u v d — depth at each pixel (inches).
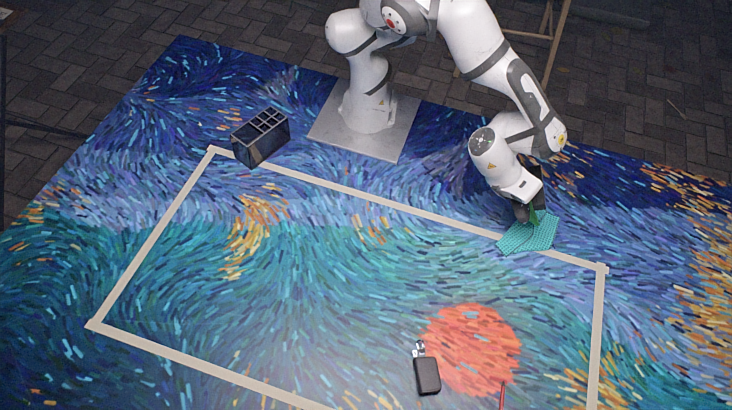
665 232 58.36
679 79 118.56
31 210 56.08
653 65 120.90
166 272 52.64
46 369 46.62
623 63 120.88
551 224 58.07
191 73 69.51
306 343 49.11
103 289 51.26
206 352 48.17
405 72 115.61
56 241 54.07
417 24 41.17
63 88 107.53
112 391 45.81
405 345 49.46
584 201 60.32
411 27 41.43
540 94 44.03
